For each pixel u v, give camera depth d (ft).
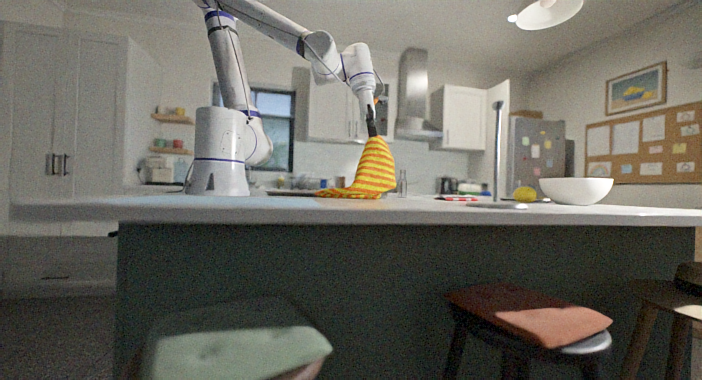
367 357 2.601
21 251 6.766
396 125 10.414
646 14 7.952
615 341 3.262
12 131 6.717
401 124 9.844
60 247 6.930
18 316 6.007
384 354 2.637
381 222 1.722
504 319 1.877
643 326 2.765
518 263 2.962
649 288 2.763
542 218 1.985
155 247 2.213
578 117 10.144
